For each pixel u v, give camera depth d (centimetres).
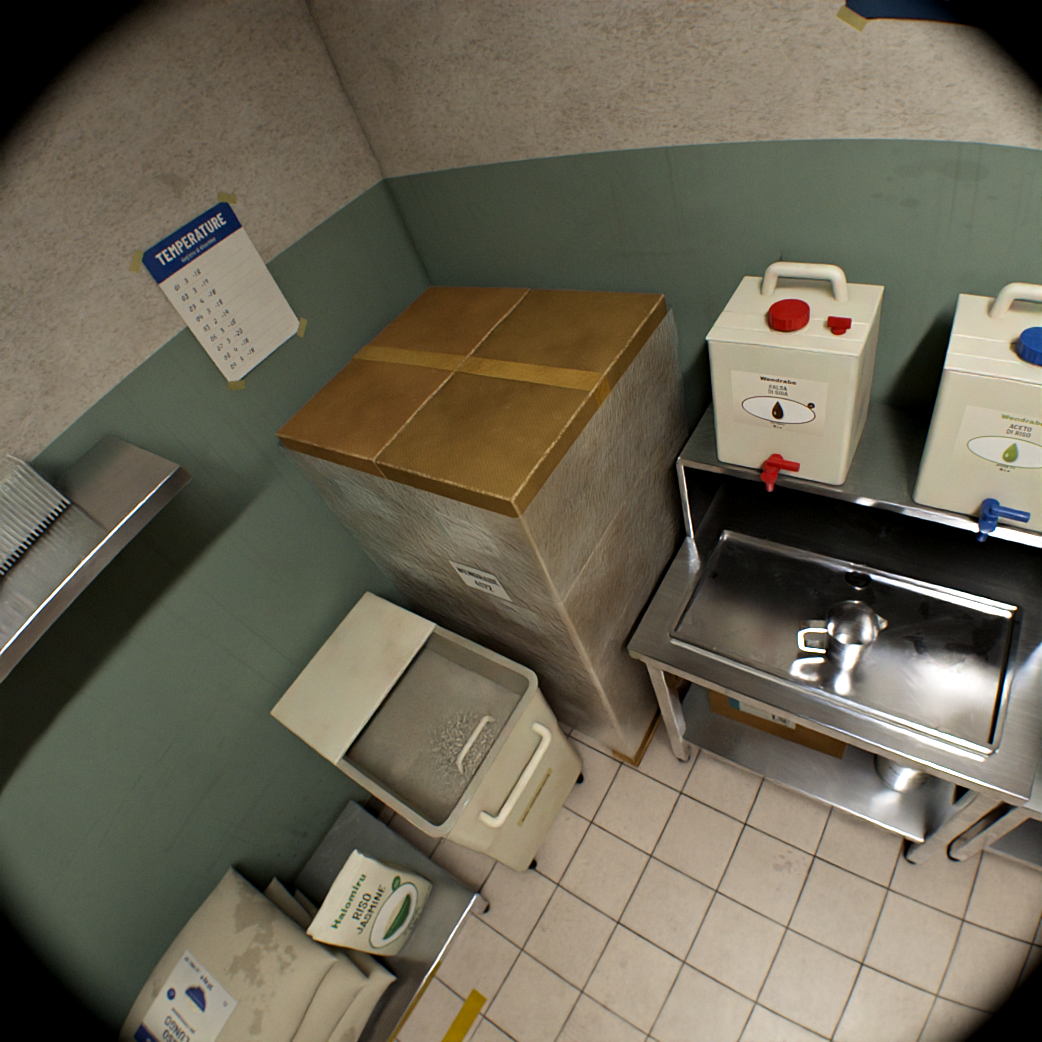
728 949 139.5
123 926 120.1
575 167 105.5
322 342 131.0
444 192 126.1
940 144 71.6
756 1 70.0
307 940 118.7
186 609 119.8
